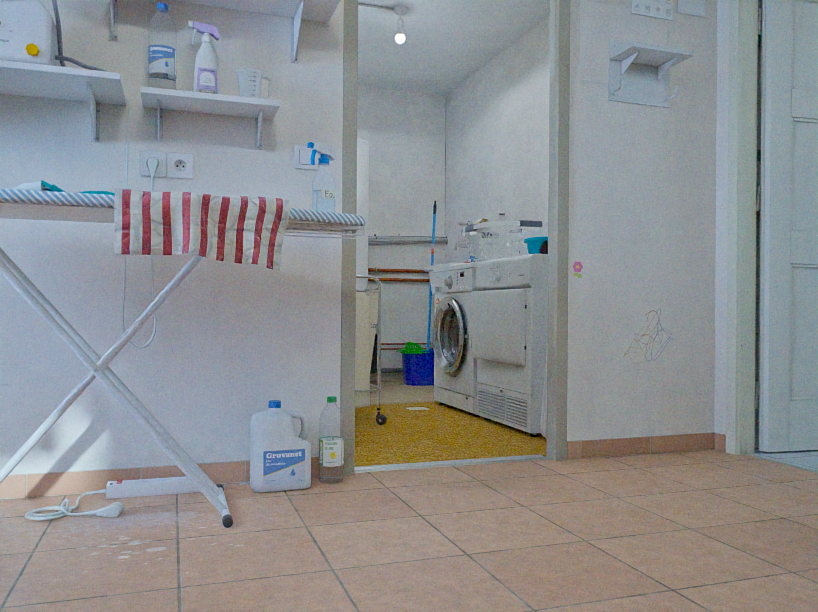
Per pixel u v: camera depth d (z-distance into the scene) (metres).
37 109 2.166
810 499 2.206
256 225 1.901
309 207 2.441
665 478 2.469
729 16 2.936
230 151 2.354
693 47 2.975
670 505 2.124
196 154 2.319
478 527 1.893
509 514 2.016
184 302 2.307
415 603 1.399
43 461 2.172
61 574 1.536
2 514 1.977
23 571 1.551
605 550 1.719
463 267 3.905
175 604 1.385
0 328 2.133
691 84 2.972
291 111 2.421
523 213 4.667
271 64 2.398
